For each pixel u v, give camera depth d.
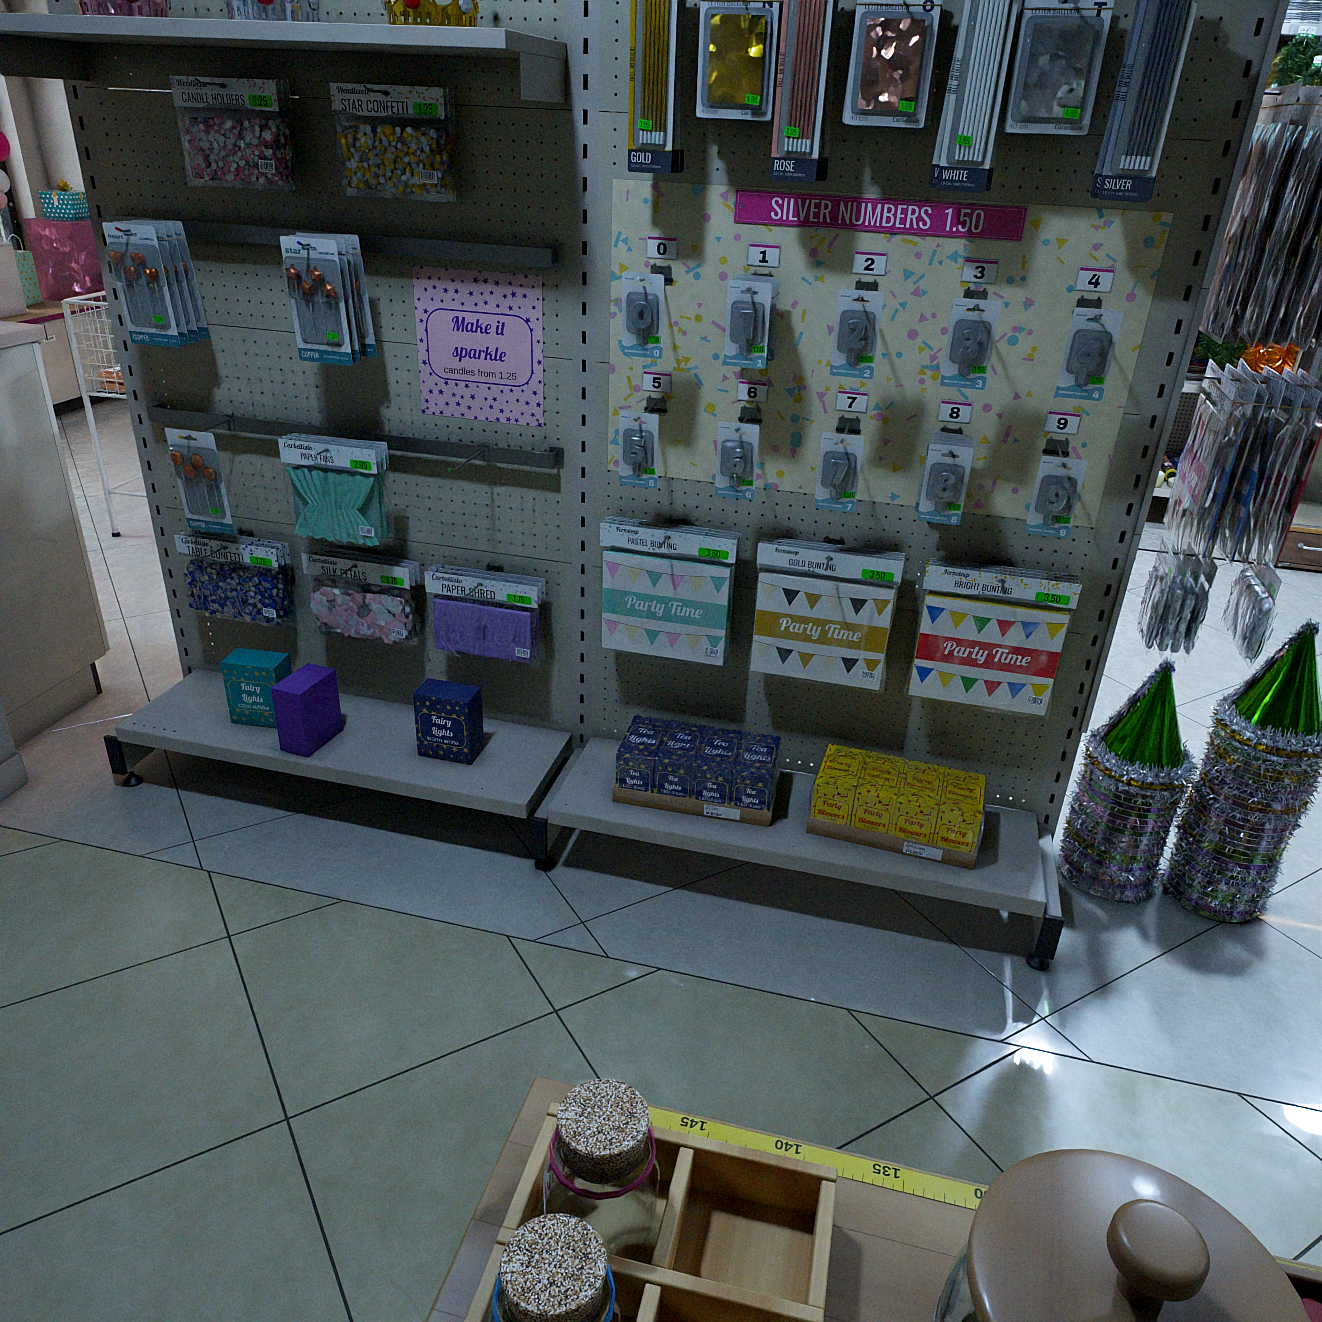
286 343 2.006
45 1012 1.728
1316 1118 1.648
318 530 2.014
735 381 1.824
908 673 1.996
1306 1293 0.462
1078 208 1.577
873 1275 0.473
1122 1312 0.340
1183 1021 1.819
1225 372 1.738
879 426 1.798
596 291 1.814
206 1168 1.489
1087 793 2.063
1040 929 1.866
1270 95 1.524
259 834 2.171
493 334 1.894
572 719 2.240
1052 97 1.438
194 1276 1.352
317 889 2.027
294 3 1.563
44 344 4.685
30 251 4.832
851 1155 0.528
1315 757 1.857
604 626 2.024
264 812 2.238
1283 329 1.557
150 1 1.631
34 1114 1.555
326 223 1.878
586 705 2.215
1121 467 1.731
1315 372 3.486
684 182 1.699
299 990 1.795
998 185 1.590
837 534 1.905
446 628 2.115
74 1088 1.599
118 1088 1.602
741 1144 0.531
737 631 2.046
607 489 1.978
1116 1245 0.334
